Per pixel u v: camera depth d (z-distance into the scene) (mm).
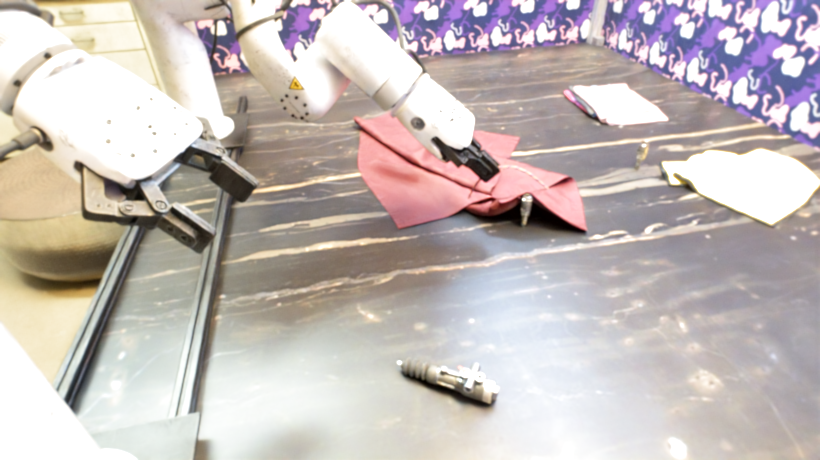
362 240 726
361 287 641
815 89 917
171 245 728
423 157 911
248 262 690
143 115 383
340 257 694
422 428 472
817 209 763
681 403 487
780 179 802
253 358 548
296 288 642
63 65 359
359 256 695
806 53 924
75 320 1758
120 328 591
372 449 455
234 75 1399
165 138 384
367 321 590
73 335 1698
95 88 366
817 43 902
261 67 601
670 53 1271
